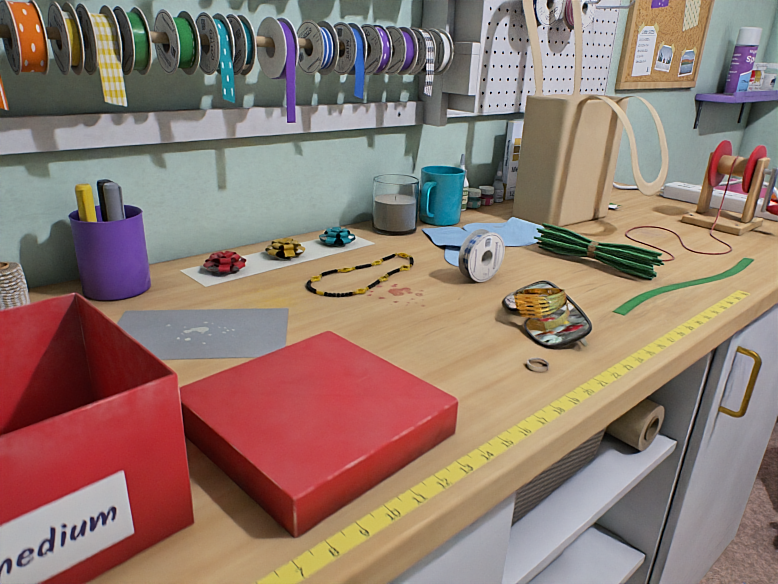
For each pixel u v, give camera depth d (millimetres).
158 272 807
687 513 1035
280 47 760
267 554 373
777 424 2100
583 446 844
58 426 307
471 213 1162
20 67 585
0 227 701
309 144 953
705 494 1085
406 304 741
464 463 462
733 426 1062
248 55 734
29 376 445
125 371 413
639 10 1460
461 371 593
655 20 1526
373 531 393
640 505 1043
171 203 831
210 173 856
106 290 707
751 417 1143
